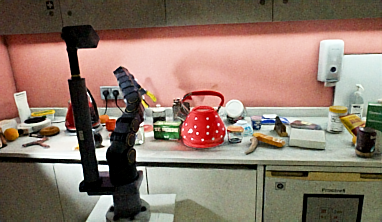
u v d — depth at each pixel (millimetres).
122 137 891
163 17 1247
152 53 1629
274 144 1160
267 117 1478
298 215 1108
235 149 1166
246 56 1559
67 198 1262
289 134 1321
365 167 1016
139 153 1160
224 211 1164
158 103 1710
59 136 1415
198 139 1168
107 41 1647
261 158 1067
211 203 1162
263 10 1181
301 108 1579
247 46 1544
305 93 1570
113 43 1645
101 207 1067
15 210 1327
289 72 1551
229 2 1191
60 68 1737
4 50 1730
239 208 1150
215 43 1564
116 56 1665
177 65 1628
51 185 1255
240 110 1447
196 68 1618
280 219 1124
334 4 1136
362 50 1466
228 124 1518
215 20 1220
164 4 1231
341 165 1018
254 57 1555
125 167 884
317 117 1579
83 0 1276
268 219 1132
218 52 1575
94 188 863
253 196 1126
